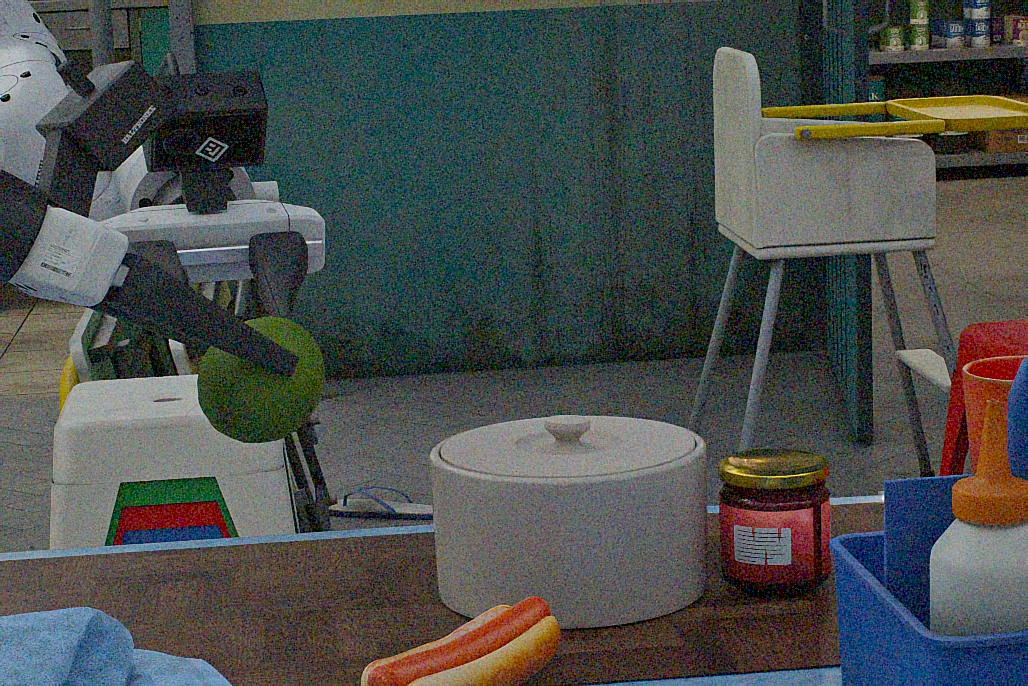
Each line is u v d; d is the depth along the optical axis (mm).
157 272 1051
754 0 5621
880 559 1152
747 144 3890
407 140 5597
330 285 5644
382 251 5641
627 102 5635
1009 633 988
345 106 5567
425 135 5599
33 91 1360
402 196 5621
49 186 1081
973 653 987
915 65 9408
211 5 5490
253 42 5516
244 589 1386
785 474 1306
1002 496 1002
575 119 5630
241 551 1470
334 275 5640
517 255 5678
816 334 5787
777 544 1313
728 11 5619
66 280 1039
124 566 1447
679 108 5651
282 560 1446
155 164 1263
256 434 1124
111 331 3254
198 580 1409
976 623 1005
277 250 1263
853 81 4628
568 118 5628
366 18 5533
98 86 1080
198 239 1278
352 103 5567
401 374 5703
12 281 1105
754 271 5747
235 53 5516
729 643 1248
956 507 1016
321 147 5579
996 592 1000
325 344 5670
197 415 2772
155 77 1256
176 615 1340
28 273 1054
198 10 5489
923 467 4425
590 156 5651
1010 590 999
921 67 9412
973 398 1416
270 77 5535
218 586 1395
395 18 5540
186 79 1258
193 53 5420
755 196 3880
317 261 1305
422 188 5623
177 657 1229
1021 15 9108
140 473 2763
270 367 1105
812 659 1216
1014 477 1024
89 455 2755
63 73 1078
